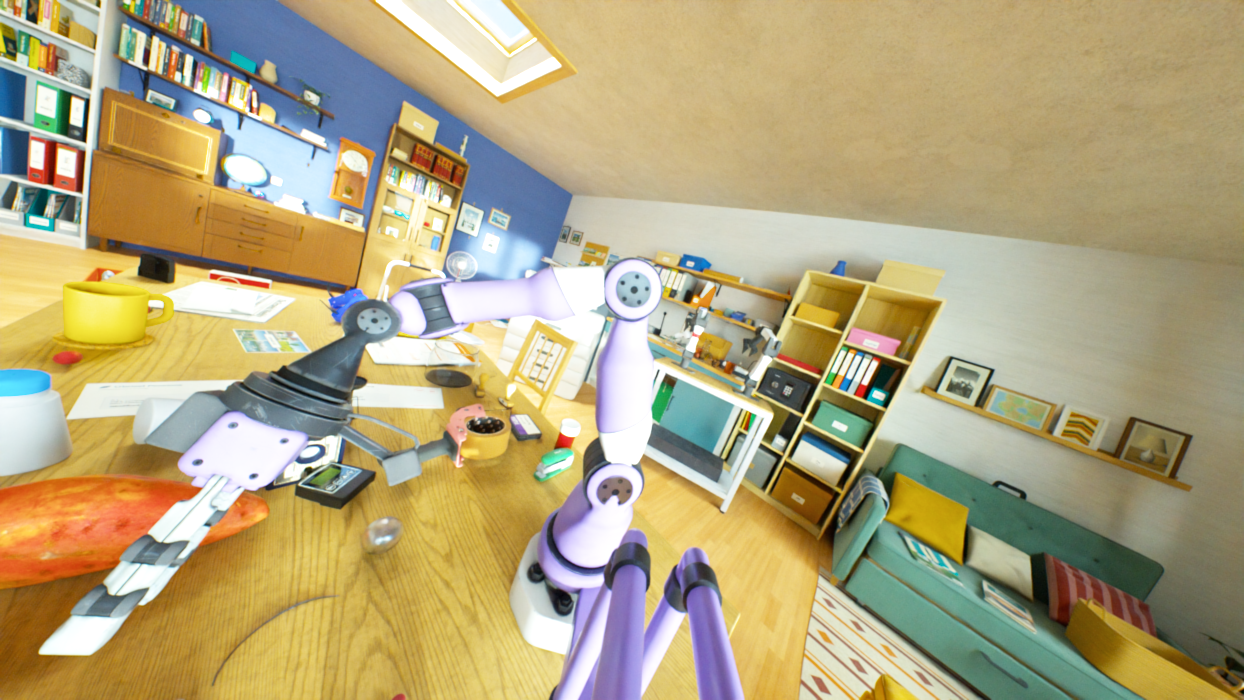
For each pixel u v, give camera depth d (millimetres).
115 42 1813
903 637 1411
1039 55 924
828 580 1637
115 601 131
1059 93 999
